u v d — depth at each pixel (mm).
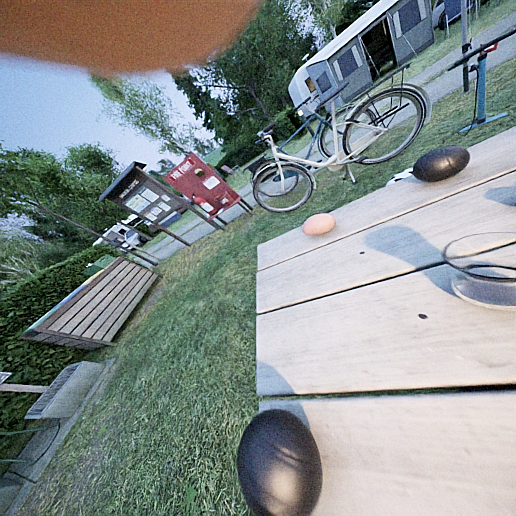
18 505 1179
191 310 1827
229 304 1534
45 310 2409
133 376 1535
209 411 934
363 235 342
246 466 138
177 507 715
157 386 1286
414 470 133
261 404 223
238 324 1294
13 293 2274
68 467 1176
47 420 1792
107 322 2305
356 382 188
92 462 1108
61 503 1017
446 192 307
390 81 5353
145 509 770
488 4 5786
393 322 209
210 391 1018
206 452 797
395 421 155
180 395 1114
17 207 2914
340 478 149
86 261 3119
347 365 203
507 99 1496
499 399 135
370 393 649
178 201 3126
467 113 1662
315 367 220
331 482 150
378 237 317
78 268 2967
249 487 131
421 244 262
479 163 314
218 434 829
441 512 117
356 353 207
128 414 1236
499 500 110
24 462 1442
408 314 207
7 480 1374
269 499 123
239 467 143
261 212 2940
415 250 261
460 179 311
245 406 847
